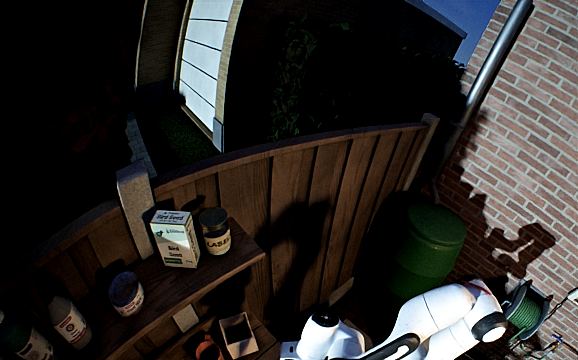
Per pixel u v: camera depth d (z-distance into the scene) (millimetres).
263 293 1147
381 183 1583
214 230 513
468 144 1606
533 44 1151
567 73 1152
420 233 1479
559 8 978
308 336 605
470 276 773
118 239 346
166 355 602
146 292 395
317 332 599
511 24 1077
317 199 1097
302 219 1113
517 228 1715
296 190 937
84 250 247
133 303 335
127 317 326
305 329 615
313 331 600
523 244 1744
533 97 1303
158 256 467
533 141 1419
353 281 2226
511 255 1823
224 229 570
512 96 1352
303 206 1064
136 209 364
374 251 2224
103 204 284
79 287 236
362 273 2311
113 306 311
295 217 1059
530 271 1808
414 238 1502
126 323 318
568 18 988
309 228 1176
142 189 360
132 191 334
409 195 1981
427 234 1474
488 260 1929
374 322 2087
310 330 602
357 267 2095
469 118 1473
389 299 1827
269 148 700
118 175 301
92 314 253
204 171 521
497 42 1161
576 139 1300
